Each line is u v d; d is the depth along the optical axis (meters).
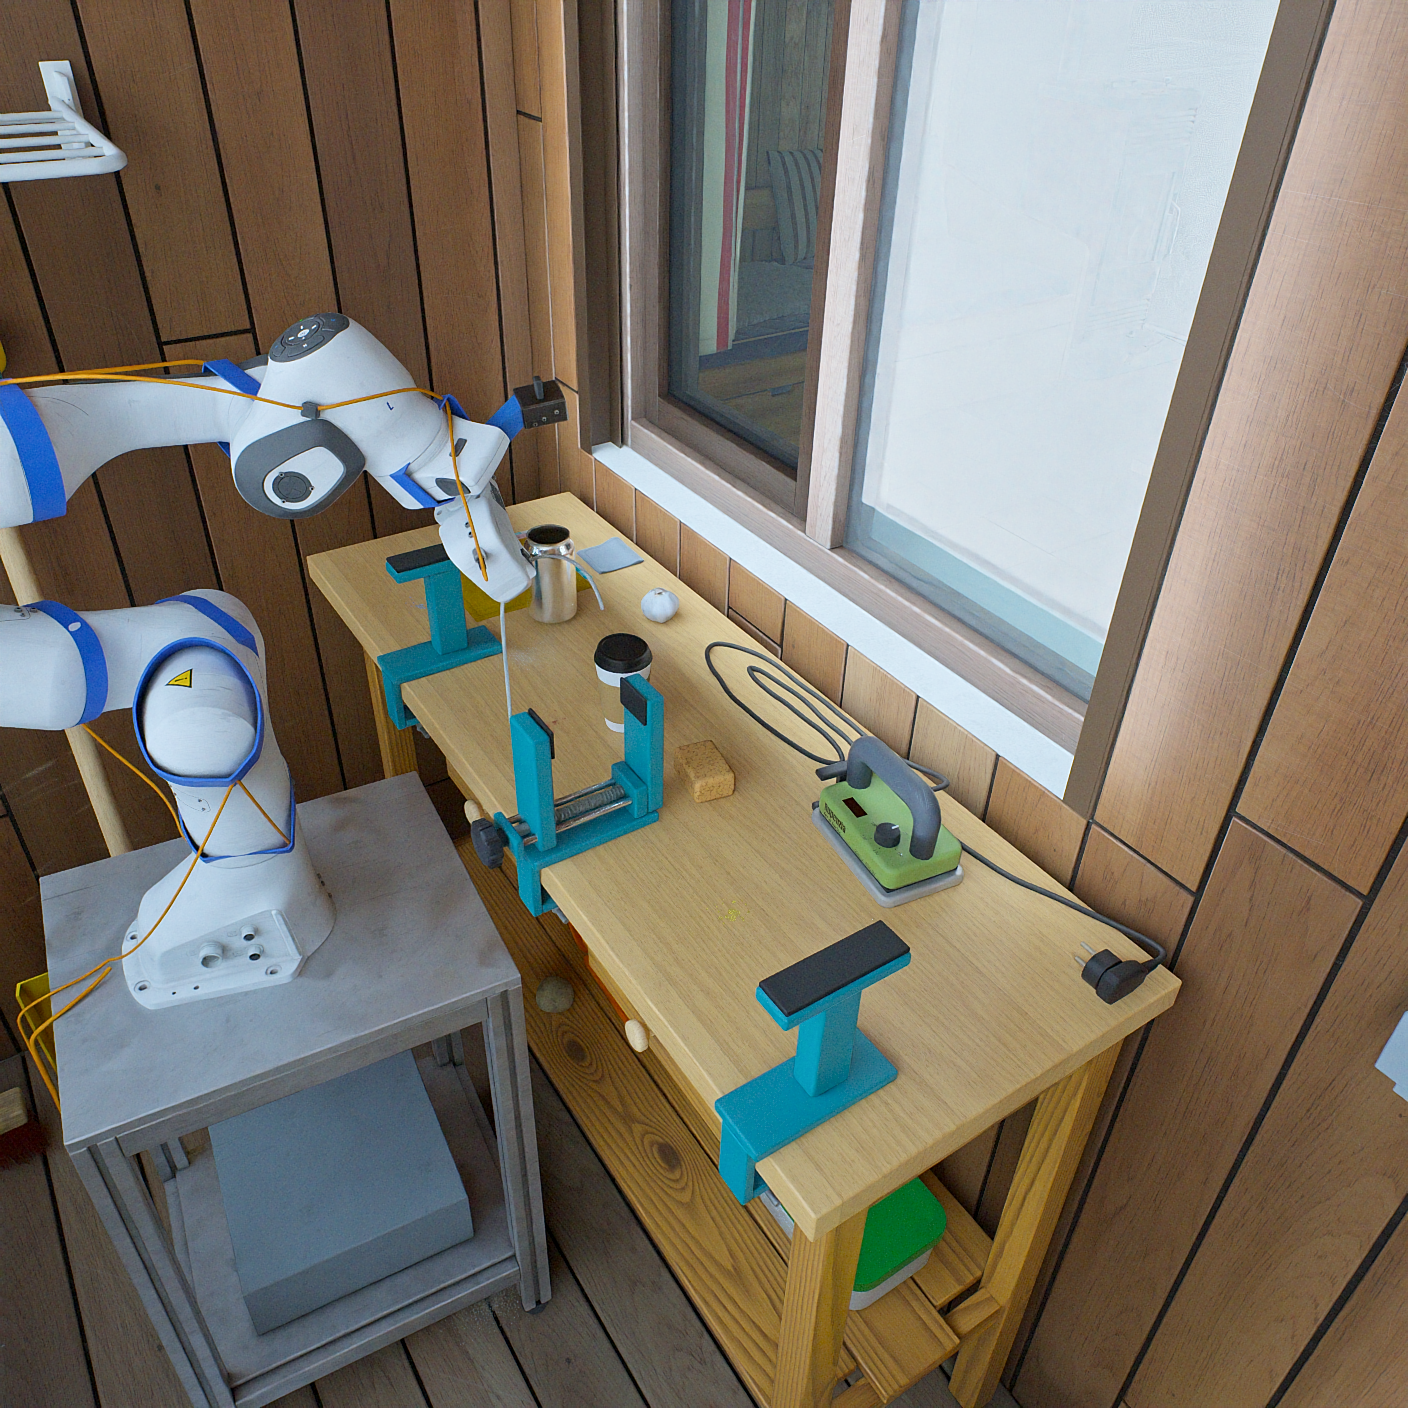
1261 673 0.920
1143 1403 1.347
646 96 1.538
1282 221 0.799
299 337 0.962
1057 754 1.222
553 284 1.742
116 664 1.085
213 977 1.239
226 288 1.576
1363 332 0.776
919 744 1.324
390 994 1.237
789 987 0.854
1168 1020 1.124
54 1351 1.610
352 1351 1.496
